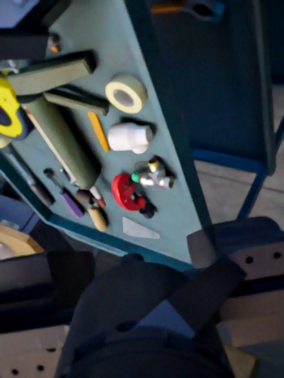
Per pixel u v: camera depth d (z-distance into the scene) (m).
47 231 1.931
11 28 0.407
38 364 0.183
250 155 1.141
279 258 0.174
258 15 0.739
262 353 4.867
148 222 0.946
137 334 0.109
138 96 0.548
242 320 0.186
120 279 0.150
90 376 0.095
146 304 0.127
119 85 0.547
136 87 0.546
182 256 1.020
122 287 0.142
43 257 0.188
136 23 0.432
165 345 0.108
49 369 0.184
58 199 1.128
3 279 0.190
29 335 0.174
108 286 0.147
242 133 1.082
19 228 1.804
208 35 0.875
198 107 1.083
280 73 1.301
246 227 0.186
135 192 0.820
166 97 0.524
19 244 1.779
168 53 0.976
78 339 0.120
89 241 1.239
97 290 0.150
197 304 0.125
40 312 0.185
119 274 0.155
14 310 0.185
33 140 0.883
